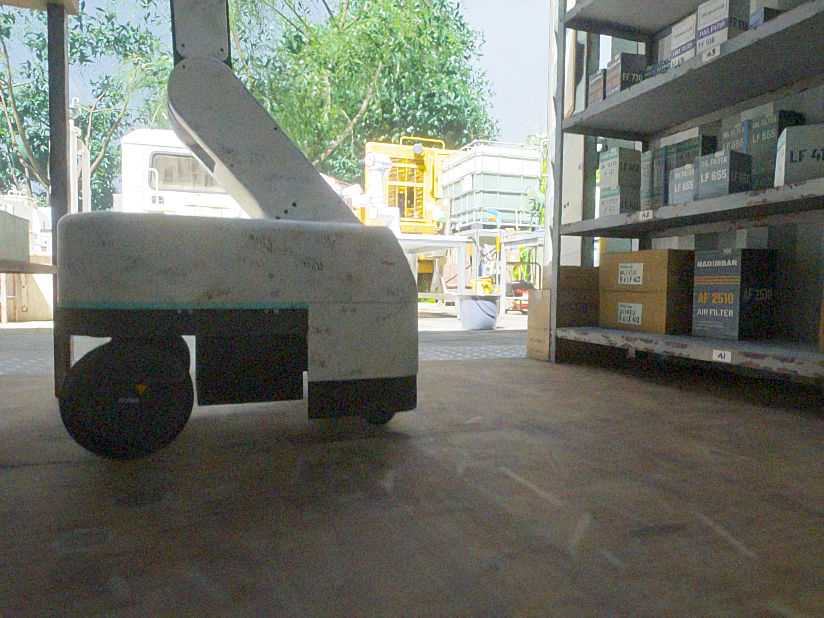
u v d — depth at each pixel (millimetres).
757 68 1457
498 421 1101
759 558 549
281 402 1257
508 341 2812
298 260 891
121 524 610
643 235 2102
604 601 470
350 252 923
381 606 459
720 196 1319
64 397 789
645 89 1550
